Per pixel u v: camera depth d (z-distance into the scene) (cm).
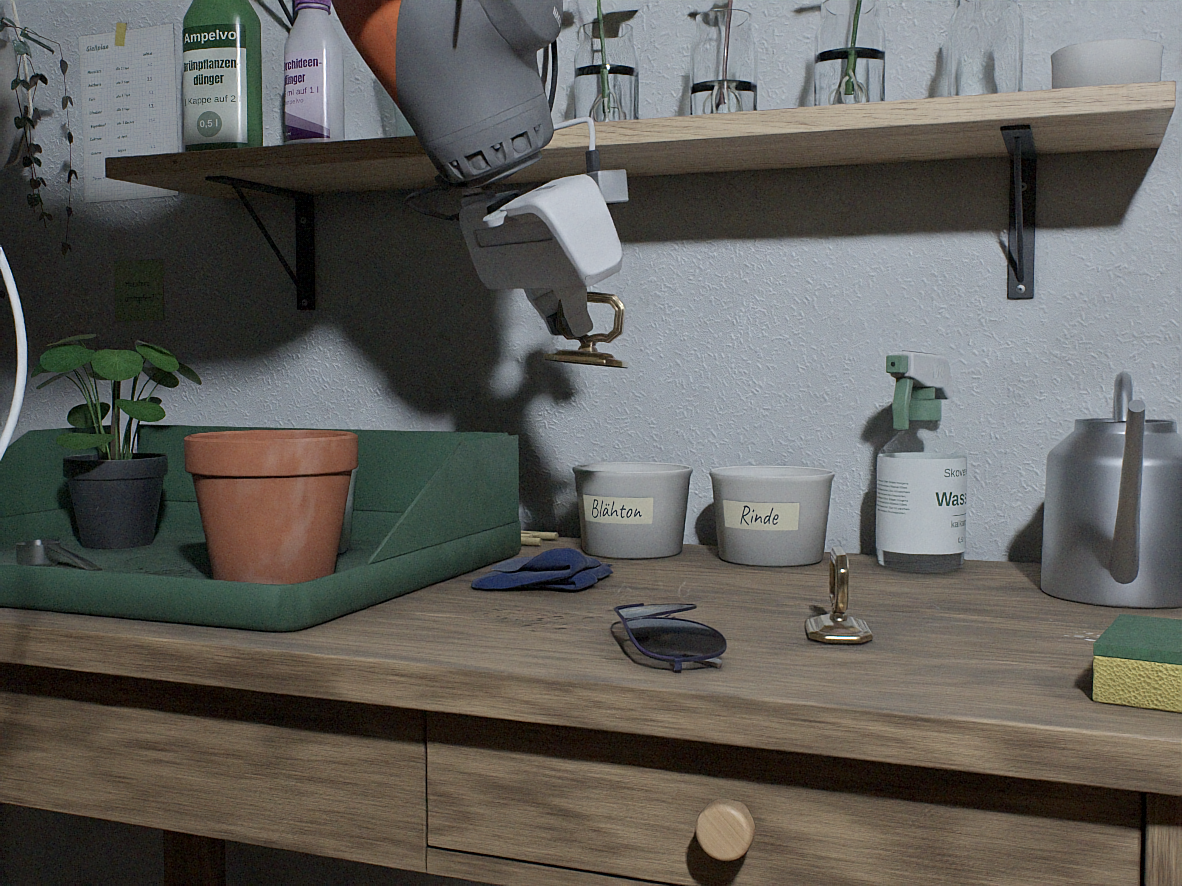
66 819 168.3
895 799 72.9
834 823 74.3
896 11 123.9
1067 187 119.2
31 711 96.9
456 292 143.0
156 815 93.1
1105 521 97.8
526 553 125.0
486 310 141.8
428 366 144.8
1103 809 68.9
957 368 123.7
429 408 145.1
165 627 90.7
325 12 135.6
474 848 83.1
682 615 94.9
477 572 113.9
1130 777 65.0
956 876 71.9
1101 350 118.9
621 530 120.6
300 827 88.5
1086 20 117.8
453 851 84.2
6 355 167.6
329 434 109.5
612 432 137.1
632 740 78.7
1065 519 100.4
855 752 70.1
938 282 123.9
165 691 92.1
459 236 142.5
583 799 80.1
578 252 90.4
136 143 157.7
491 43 89.4
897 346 125.7
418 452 128.4
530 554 124.4
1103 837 69.0
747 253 130.6
